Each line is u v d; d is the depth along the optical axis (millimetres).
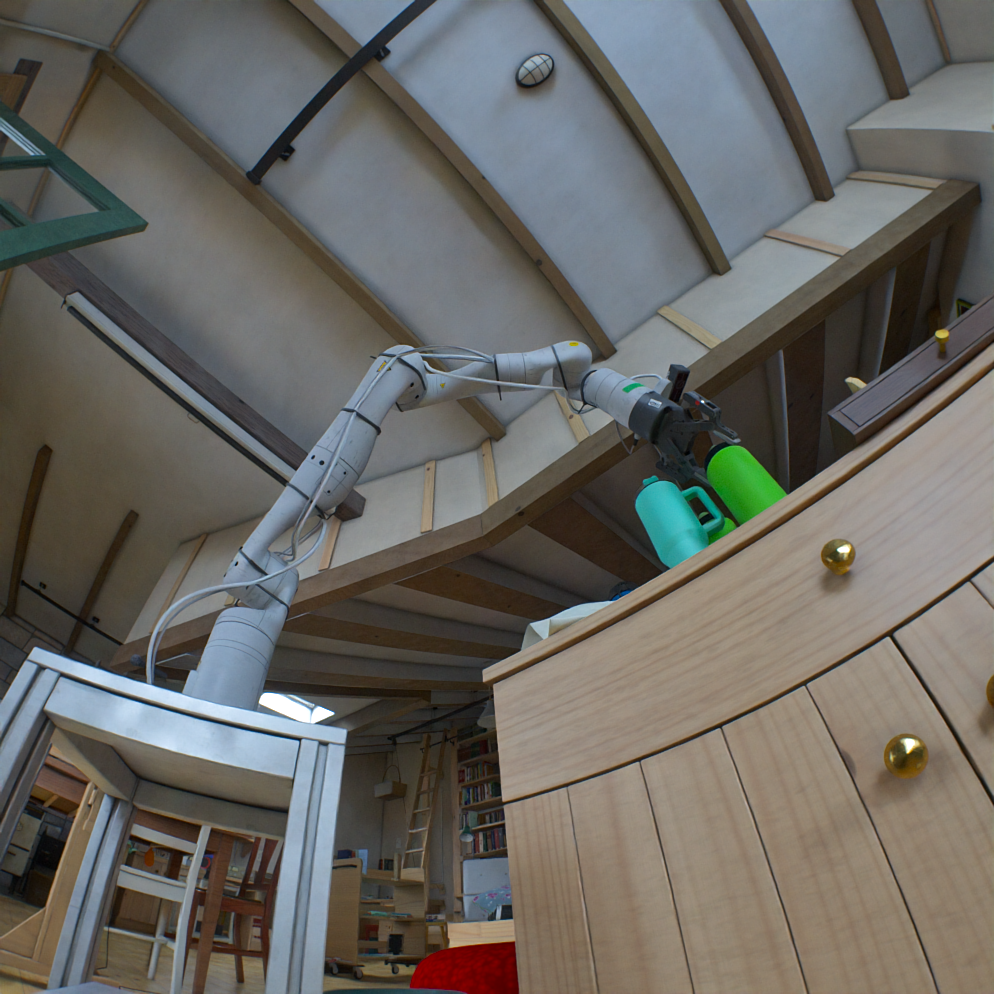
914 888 173
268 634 557
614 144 1604
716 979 218
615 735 427
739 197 1726
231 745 315
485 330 2152
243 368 2171
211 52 1209
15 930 586
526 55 1360
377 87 1416
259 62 1278
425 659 3555
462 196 1743
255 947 3116
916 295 1390
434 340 2170
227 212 1673
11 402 2074
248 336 2066
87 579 3134
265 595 610
